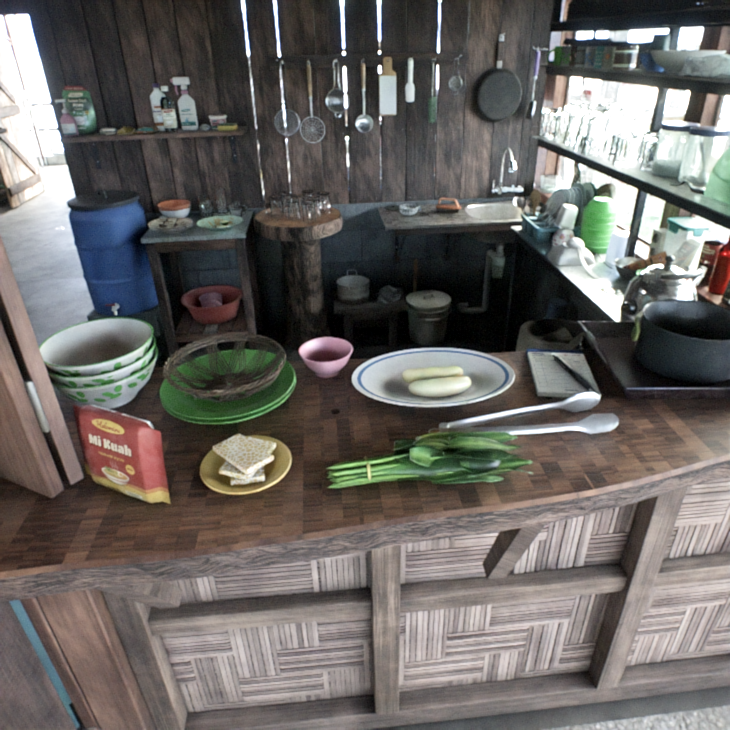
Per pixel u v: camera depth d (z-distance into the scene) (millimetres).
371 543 721
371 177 3228
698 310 1031
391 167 3210
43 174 8442
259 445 785
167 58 2840
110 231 2855
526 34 2938
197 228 2965
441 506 714
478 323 3596
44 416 680
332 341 1031
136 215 2934
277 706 1438
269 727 1405
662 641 1475
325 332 3369
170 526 693
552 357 1025
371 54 2902
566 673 1498
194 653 1316
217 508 719
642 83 1707
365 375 962
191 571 707
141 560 651
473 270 3567
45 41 2752
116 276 2964
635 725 1459
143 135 2811
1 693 981
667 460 782
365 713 1419
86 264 2950
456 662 1429
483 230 2998
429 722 1482
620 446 811
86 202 2825
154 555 653
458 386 911
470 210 3291
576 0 2147
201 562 672
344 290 3178
